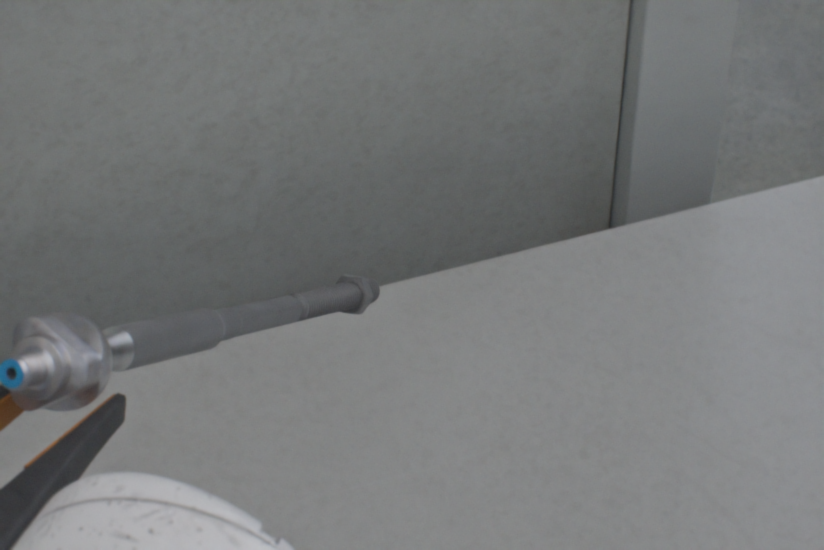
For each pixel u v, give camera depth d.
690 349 1.546
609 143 1.705
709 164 1.725
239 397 1.517
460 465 1.480
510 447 1.490
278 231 1.659
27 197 1.560
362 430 1.499
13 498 0.765
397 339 1.551
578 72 1.643
